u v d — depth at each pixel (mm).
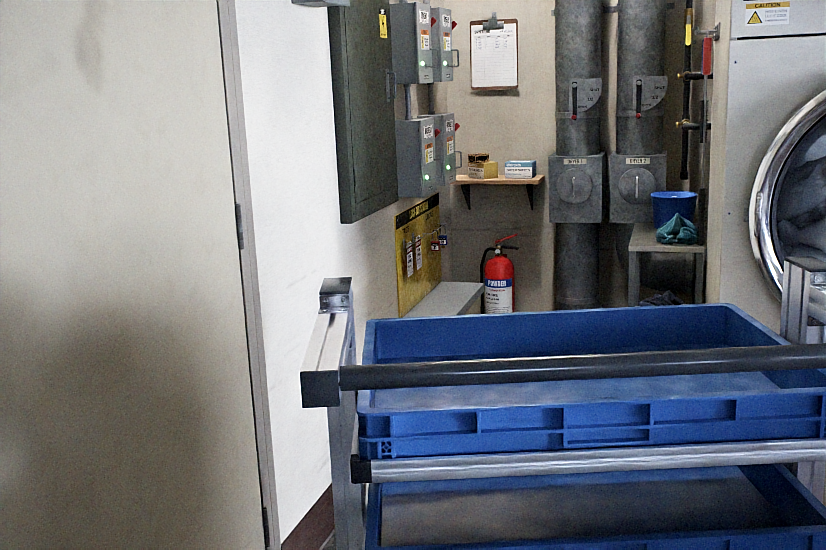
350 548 1239
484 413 1029
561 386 1249
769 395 1021
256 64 2274
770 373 1236
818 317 1137
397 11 3260
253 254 2259
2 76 1409
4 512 1440
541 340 1403
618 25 3707
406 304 3586
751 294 2385
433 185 3526
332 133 2788
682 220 3367
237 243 2183
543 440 1038
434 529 1229
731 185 2335
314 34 2630
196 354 2008
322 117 2706
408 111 3424
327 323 1077
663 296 3700
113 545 1726
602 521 1231
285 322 2487
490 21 3979
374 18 3015
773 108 2261
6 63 1417
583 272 3936
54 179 1534
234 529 2208
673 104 3868
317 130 2671
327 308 1138
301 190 2569
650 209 3767
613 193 3796
